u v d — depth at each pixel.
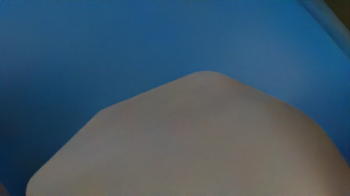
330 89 0.170
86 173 0.070
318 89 0.171
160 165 0.062
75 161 0.077
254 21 0.166
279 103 0.066
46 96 0.181
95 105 0.181
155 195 0.056
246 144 0.057
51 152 0.187
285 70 0.171
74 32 0.172
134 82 0.177
